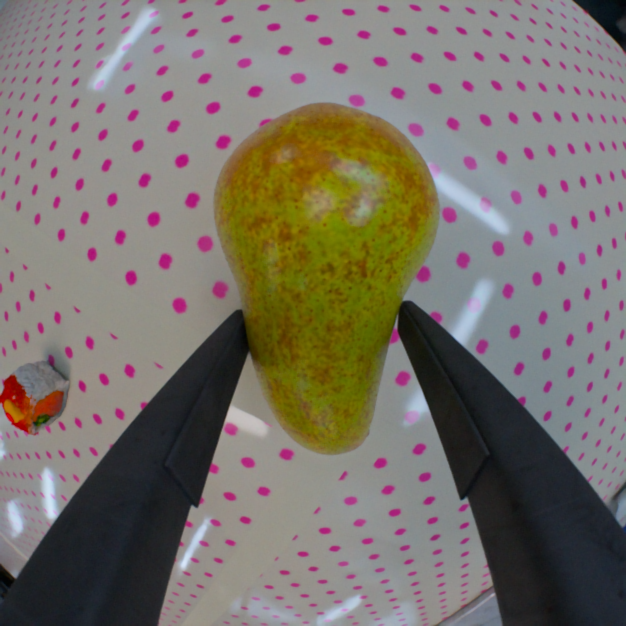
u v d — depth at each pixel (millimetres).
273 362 80
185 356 137
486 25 106
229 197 67
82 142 123
